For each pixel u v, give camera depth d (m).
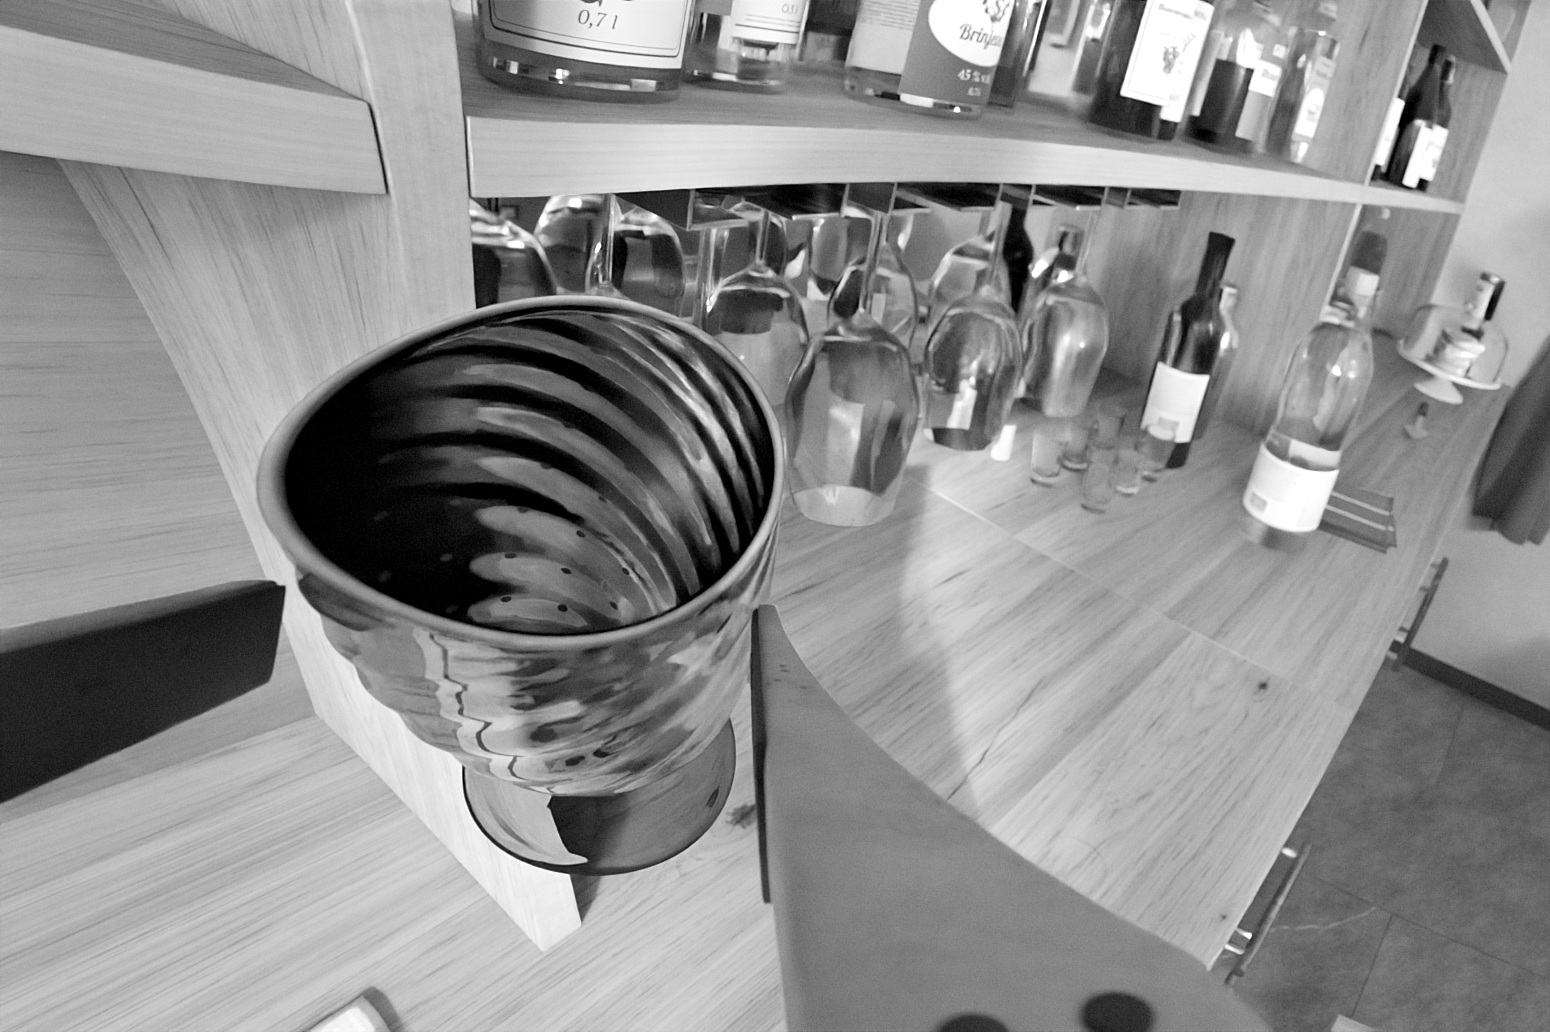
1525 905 1.662
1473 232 2.096
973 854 0.061
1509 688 2.353
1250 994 1.314
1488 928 1.580
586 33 0.243
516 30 0.234
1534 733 2.304
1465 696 2.395
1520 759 2.172
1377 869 1.682
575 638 0.096
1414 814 1.874
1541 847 1.855
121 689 0.081
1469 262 2.119
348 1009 0.287
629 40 0.255
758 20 0.358
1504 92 1.972
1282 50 0.809
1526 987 1.441
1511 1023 1.350
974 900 0.054
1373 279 0.869
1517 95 1.961
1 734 0.074
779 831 0.060
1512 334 2.122
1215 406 1.182
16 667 0.073
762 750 0.078
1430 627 2.409
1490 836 1.857
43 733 0.076
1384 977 1.411
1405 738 2.140
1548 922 1.623
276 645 0.097
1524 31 1.909
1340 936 1.487
